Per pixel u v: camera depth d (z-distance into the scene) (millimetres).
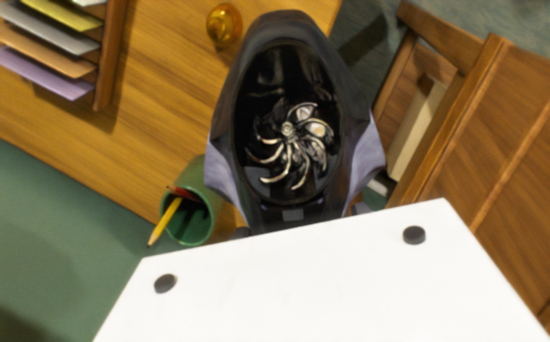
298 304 88
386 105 1032
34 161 651
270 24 162
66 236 570
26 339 440
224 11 471
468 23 1142
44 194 609
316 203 151
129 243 617
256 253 111
